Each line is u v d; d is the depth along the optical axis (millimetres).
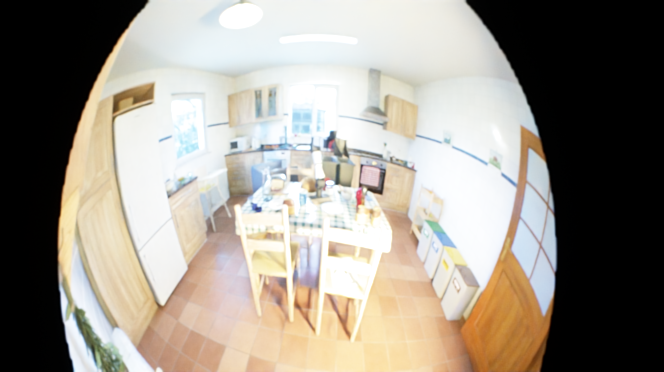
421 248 2143
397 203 3258
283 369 1158
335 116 3173
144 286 1113
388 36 1040
